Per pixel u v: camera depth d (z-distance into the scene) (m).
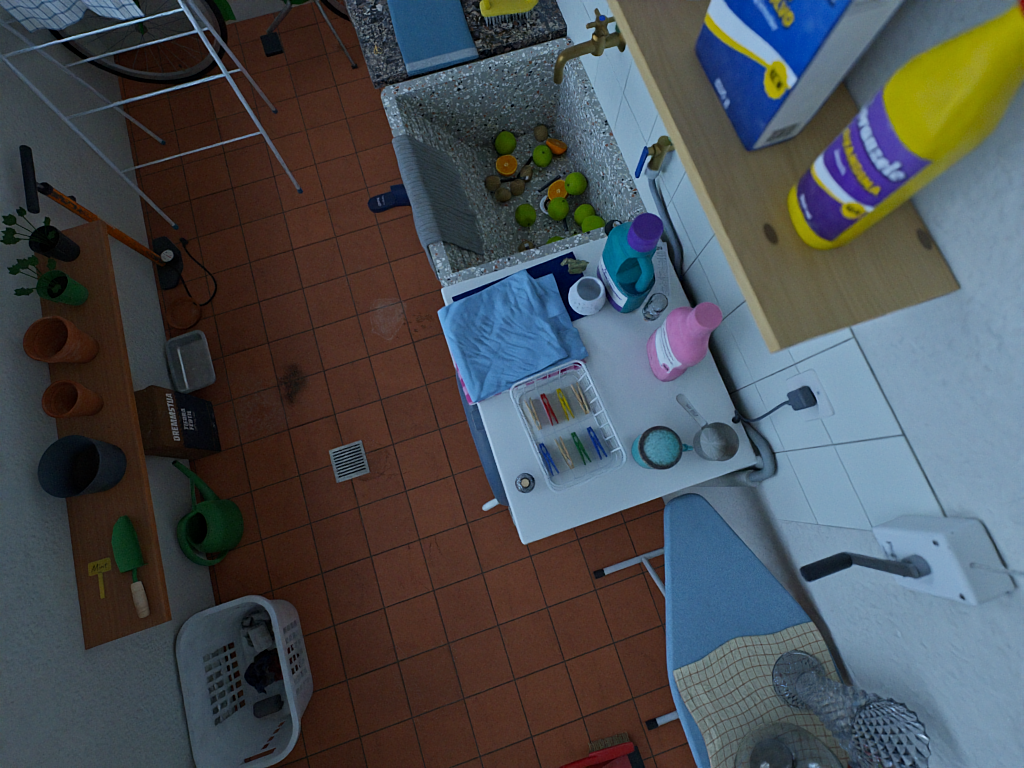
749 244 0.530
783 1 0.437
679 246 1.085
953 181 0.494
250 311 2.084
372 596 1.836
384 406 1.993
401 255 2.139
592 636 1.805
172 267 2.092
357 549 1.873
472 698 1.761
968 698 0.697
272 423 1.979
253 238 2.158
